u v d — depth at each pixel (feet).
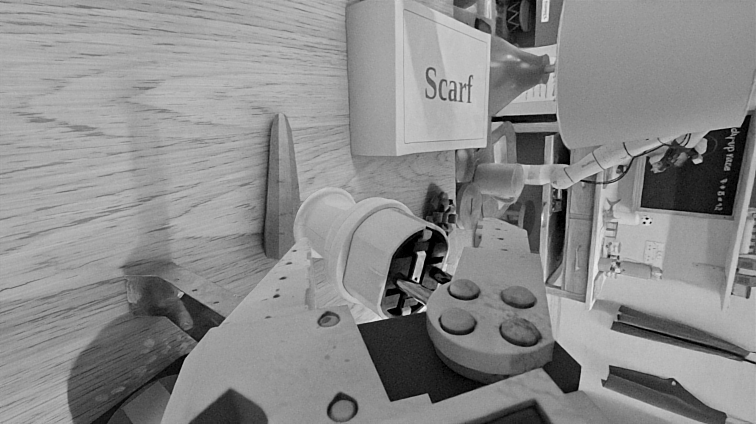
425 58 1.147
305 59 1.035
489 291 0.227
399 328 0.236
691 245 6.634
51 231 0.657
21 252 0.630
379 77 1.079
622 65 1.434
